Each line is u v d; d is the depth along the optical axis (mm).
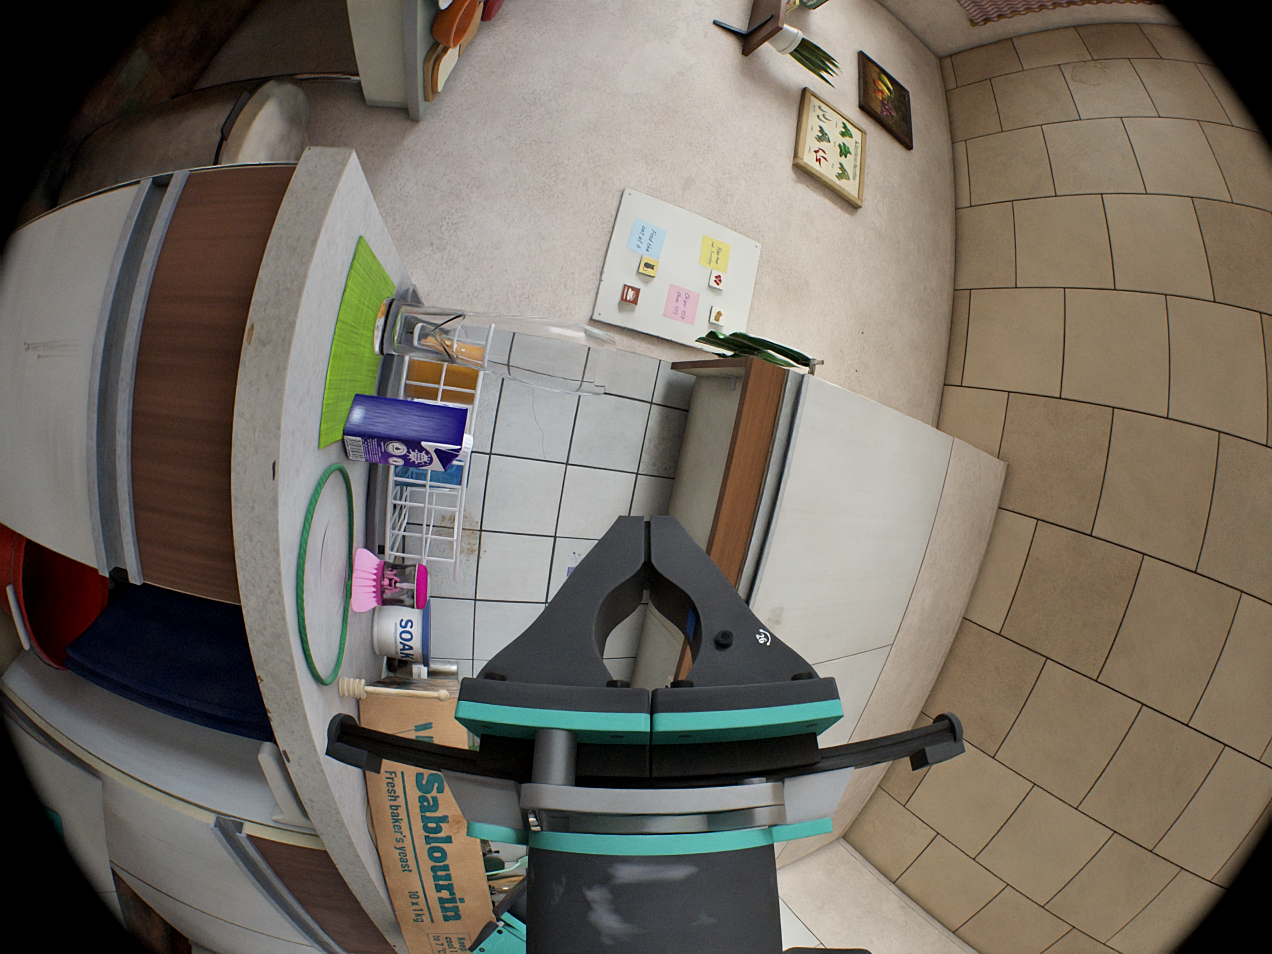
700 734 83
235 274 150
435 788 365
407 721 383
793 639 806
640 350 876
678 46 707
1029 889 582
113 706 164
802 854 1254
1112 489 789
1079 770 663
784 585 755
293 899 206
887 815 1239
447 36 343
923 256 1214
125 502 128
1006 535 1117
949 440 919
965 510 1039
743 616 113
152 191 89
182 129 151
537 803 65
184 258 124
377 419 317
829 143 934
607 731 80
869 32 915
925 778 1160
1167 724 443
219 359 159
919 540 943
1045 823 679
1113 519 778
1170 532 592
